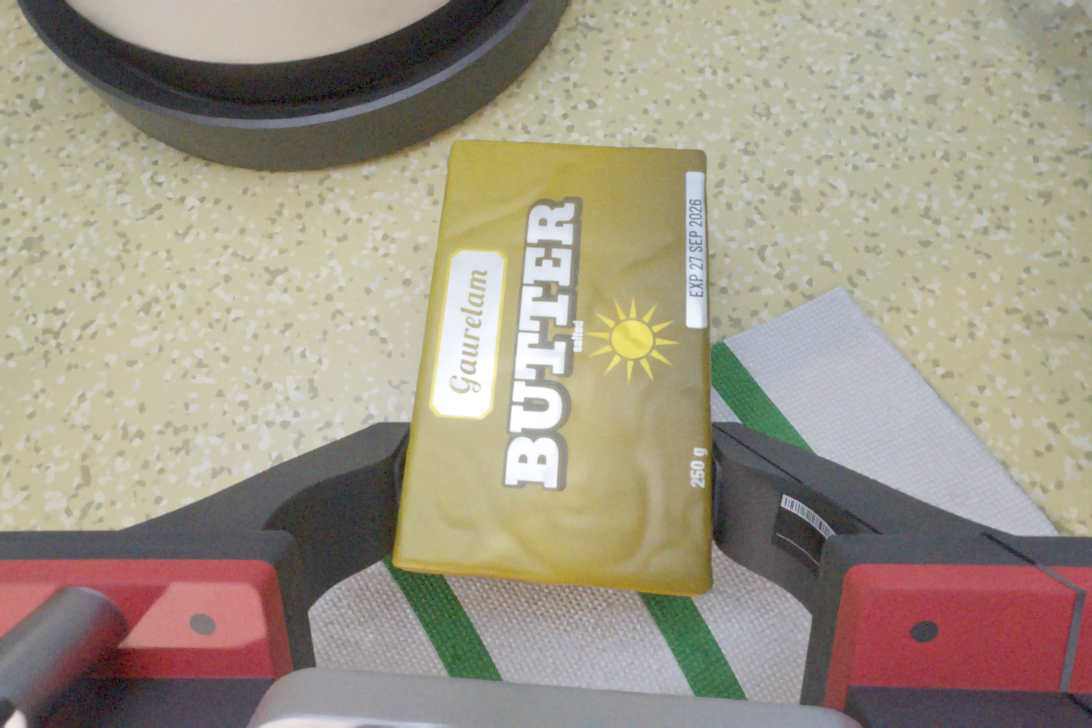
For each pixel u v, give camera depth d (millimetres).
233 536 74
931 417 163
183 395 169
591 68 199
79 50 179
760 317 173
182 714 65
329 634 150
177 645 68
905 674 67
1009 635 65
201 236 184
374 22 159
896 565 67
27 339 175
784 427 164
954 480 159
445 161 190
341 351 172
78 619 63
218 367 172
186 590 66
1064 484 159
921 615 64
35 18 179
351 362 171
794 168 187
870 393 166
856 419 164
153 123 178
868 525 92
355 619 151
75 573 67
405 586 153
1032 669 66
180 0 144
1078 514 157
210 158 188
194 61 162
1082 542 71
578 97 196
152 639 68
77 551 71
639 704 51
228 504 101
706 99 195
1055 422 164
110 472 164
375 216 185
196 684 69
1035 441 162
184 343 174
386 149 186
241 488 107
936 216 182
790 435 163
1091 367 168
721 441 127
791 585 113
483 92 188
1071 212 181
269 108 179
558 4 196
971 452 160
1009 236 180
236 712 65
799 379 167
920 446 161
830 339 170
